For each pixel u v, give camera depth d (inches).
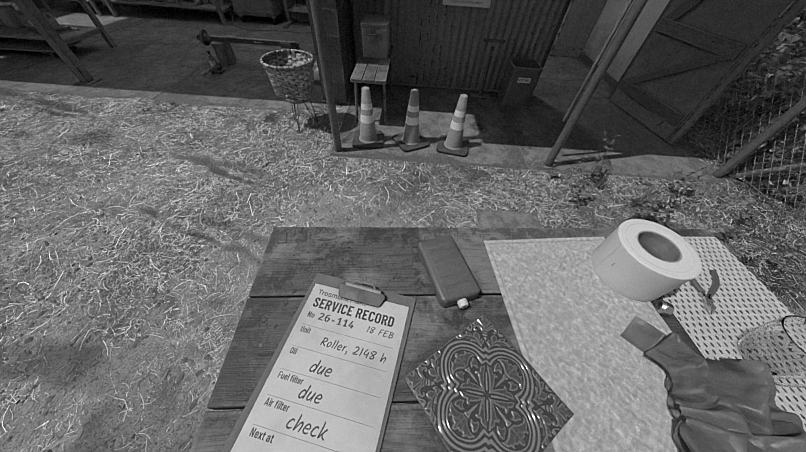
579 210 76.50
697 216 77.36
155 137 89.07
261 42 124.72
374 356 19.44
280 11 178.62
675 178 88.49
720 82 86.54
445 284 22.30
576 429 17.28
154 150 84.52
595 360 20.10
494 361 19.06
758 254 69.15
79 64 107.28
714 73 87.86
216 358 47.11
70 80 111.73
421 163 87.24
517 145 96.82
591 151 96.67
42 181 73.16
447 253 24.37
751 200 83.35
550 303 22.94
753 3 78.44
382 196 76.14
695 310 23.34
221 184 75.99
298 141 91.84
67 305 51.84
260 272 23.63
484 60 116.35
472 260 25.60
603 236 28.47
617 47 62.71
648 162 93.87
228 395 17.65
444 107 113.33
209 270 58.19
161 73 120.73
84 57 127.62
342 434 16.47
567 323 21.86
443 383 18.03
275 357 19.12
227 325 50.86
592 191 82.33
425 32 109.55
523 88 111.36
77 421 40.68
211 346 48.34
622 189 83.71
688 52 94.40
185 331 49.79
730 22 83.43
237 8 170.16
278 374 18.40
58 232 62.65
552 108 117.86
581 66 155.39
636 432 17.35
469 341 19.87
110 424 40.63
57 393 42.80
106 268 57.30
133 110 99.37
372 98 115.39
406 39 111.27
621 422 17.66
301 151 88.18
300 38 162.80
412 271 24.47
